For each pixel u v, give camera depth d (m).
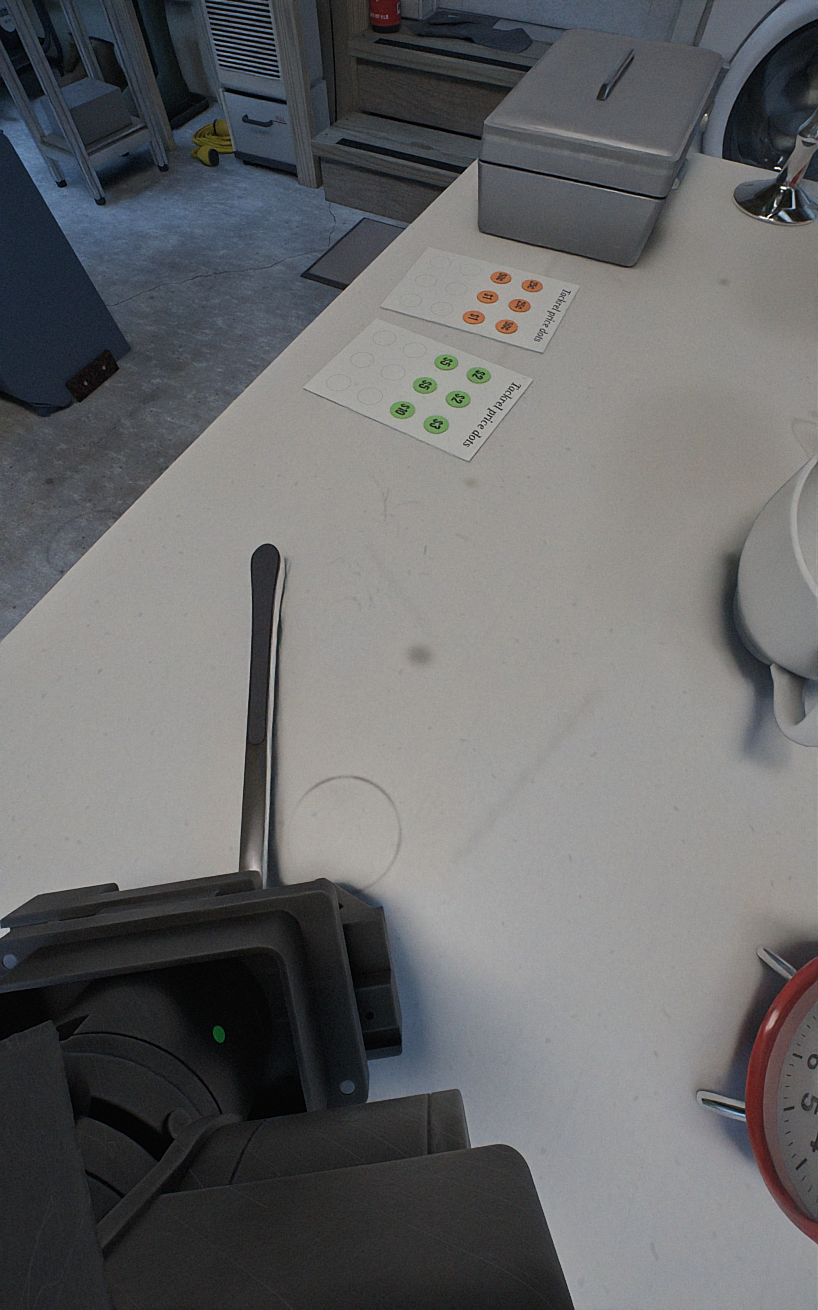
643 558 0.313
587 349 0.395
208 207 1.899
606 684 0.278
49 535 1.257
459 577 0.308
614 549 0.316
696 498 0.332
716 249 0.453
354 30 1.822
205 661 0.287
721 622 0.294
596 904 0.234
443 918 0.232
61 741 0.268
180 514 0.331
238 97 1.828
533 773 0.259
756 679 0.279
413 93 1.732
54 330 1.316
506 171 0.413
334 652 0.288
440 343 0.397
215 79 2.174
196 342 1.561
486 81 1.600
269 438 0.358
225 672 0.284
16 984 0.126
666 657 0.285
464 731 0.268
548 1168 0.195
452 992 0.220
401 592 0.304
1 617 1.161
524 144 0.395
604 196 0.401
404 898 0.236
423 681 0.280
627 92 0.406
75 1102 0.084
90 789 0.258
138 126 1.875
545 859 0.242
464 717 0.271
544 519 0.326
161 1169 0.070
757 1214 0.189
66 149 1.811
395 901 0.235
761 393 0.374
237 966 0.141
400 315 0.415
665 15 1.548
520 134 0.391
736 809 0.250
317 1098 0.132
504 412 0.364
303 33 1.586
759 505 0.329
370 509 0.330
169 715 0.274
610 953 0.225
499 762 0.261
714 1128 0.200
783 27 1.056
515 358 0.391
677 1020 0.215
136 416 1.428
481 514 0.328
